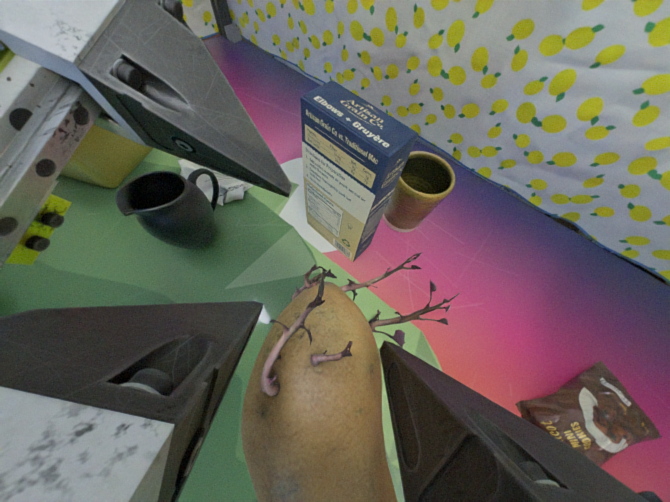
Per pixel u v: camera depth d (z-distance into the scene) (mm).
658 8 246
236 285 344
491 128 413
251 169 88
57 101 72
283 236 386
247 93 546
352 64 499
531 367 324
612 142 331
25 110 68
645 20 255
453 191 457
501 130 405
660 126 295
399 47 425
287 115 522
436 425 56
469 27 352
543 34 307
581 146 357
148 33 71
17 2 59
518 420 61
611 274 400
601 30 276
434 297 358
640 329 360
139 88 74
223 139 83
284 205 414
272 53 622
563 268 398
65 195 391
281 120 513
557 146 377
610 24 270
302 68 595
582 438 266
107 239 362
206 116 80
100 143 345
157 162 436
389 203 364
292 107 535
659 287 395
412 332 333
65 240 356
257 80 571
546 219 443
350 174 233
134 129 87
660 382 327
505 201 456
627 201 370
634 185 354
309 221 384
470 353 326
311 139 241
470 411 57
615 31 271
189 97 77
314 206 333
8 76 65
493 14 327
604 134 332
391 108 510
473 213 437
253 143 88
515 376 317
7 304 311
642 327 361
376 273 369
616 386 298
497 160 441
